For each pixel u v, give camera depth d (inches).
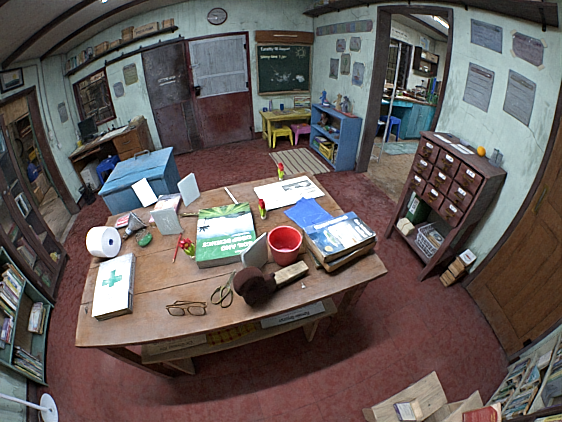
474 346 38.22
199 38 81.22
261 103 120.64
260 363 42.00
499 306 38.17
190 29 75.73
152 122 104.14
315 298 23.56
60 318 41.25
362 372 39.52
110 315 20.01
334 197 86.78
